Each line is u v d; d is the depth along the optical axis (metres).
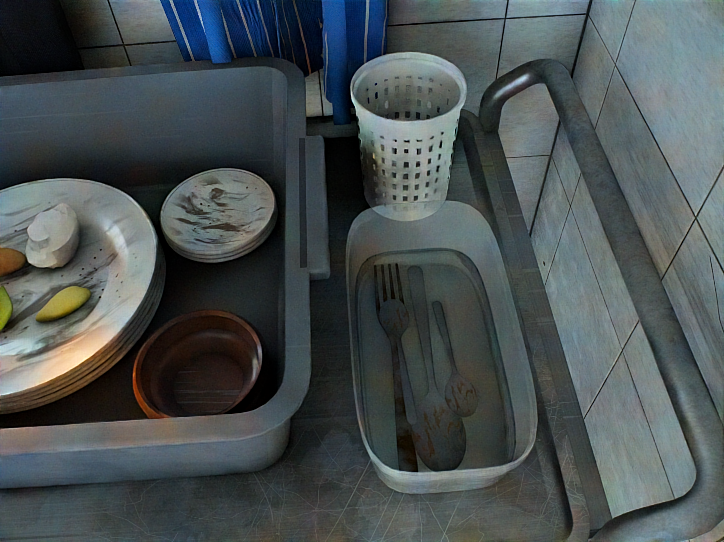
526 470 0.473
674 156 0.526
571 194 0.779
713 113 0.465
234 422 0.366
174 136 0.623
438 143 0.553
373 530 0.451
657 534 0.390
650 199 0.575
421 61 0.583
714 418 0.404
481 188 0.647
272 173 0.658
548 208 0.873
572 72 0.742
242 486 0.474
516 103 0.774
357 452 0.487
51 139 0.617
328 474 0.477
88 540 0.453
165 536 0.453
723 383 0.477
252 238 0.577
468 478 0.424
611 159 0.653
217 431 0.362
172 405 0.473
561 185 0.813
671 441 0.565
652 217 0.573
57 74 0.582
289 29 0.656
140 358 0.471
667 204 0.544
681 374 0.425
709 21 0.460
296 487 0.472
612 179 0.537
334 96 0.618
